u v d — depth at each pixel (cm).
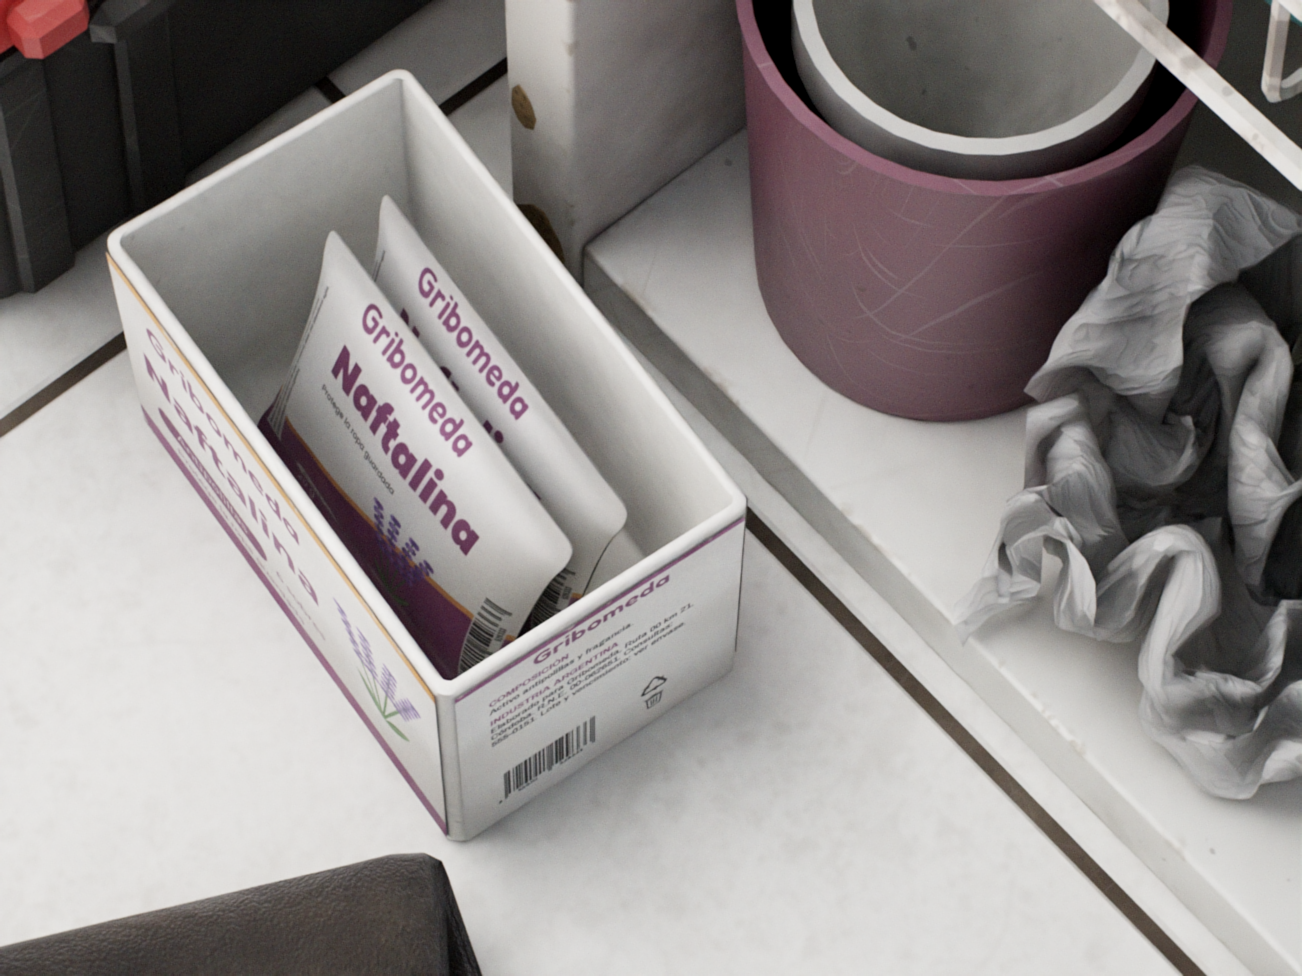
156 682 69.6
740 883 68.1
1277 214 63.6
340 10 72.9
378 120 68.3
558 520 66.0
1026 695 67.9
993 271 64.4
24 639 70.0
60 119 68.1
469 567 66.2
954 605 67.8
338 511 69.0
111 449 71.7
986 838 68.6
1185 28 65.6
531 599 65.8
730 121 72.4
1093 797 68.2
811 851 68.4
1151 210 66.2
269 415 70.7
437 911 64.2
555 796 68.8
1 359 72.5
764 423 70.1
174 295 68.7
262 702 69.5
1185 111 62.4
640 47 67.4
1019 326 66.7
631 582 63.4
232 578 70.6
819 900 68.0
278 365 72.3
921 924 67.8
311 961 63.3
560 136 68.5
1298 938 65.9
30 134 67.2
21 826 68.4
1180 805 66.9
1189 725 66.3
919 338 66.9
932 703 69.8
